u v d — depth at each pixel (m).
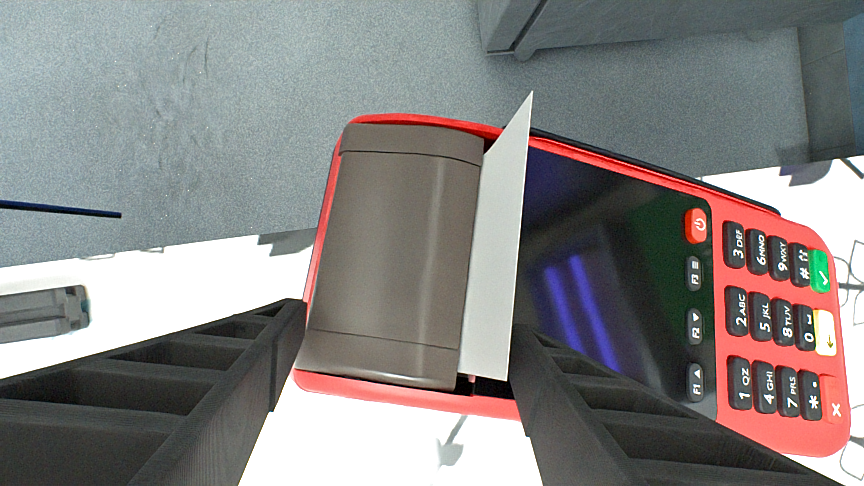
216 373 0.066
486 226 0.107
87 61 0.915
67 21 0.912
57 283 0.206
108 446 0.052
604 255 0.122
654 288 0.125
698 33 0.877
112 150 0.918
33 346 0.205
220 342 0.076
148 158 0.924
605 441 0.061
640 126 1.015
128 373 0.063
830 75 0.985
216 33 0.936
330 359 0.104
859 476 0.239
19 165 0.903
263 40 0.944
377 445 0.218
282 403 0.214
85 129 0.914
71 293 0.198
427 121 0.119
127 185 0.921
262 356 0.075
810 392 0.135
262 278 0.213
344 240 0.112
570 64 1.001
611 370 0.086
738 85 1.035
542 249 0.117
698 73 1.027
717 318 0.130
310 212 0.952
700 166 1.027
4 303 0.185
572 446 0.068
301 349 0.107
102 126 0.917
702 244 0.134
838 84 0.970
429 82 0.974
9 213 0.902
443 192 0.113
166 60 0.928
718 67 1.031
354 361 0.103
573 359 0.091
